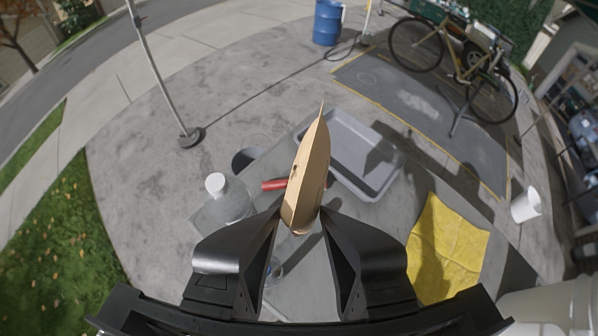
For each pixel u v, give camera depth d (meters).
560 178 1.539
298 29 2.771
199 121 1.656
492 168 1.529
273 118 1.688
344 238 0.085
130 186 1.295
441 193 0.544
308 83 1.968
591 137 1.528
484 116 1.991
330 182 0.553
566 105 2.856
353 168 0.576
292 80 1.986
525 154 1.715
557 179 1.521
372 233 0.084
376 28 3.111
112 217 1.144
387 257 0.065
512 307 0.257
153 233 1.131
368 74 2.135
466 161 1.551
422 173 0.580
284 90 1.893
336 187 0.546
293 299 0.396
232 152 1.494
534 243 1.055
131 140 1.535
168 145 1.512
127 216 1.167
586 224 1.039
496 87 1.087
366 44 2.525
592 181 1.316
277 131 1.614
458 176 1.461
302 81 1.983
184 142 1.478
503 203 1.318
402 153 0.561
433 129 1.733
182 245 1.114
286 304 0.389
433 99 2.007
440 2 2.466
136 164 1.403
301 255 0.450
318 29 2.286
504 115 2.126
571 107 2.696
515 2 2.976
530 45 3.526
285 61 2.192
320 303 0.392
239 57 2.240
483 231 0.466
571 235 1.003
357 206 0.519
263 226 0.098
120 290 0.050
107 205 1.188
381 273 0.064
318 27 2.263
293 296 0.400
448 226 0.483
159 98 1.840
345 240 0.083
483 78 1.145
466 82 1.554
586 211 0.950
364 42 2.507
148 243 1.090
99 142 1.519
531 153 1.748
